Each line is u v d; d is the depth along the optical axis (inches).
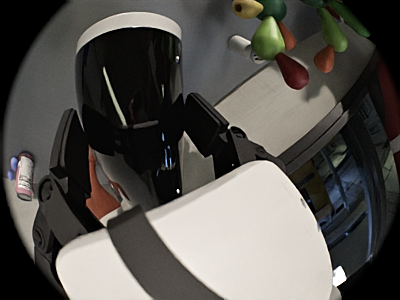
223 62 9.12
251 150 2.49
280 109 10.94
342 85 6.51
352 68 4.76
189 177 15.67
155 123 2.29
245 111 12.89
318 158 517.38
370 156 5.07
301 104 9.73
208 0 3.58
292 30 6.62
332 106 7.68
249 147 2.53
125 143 2.08
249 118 12.61
